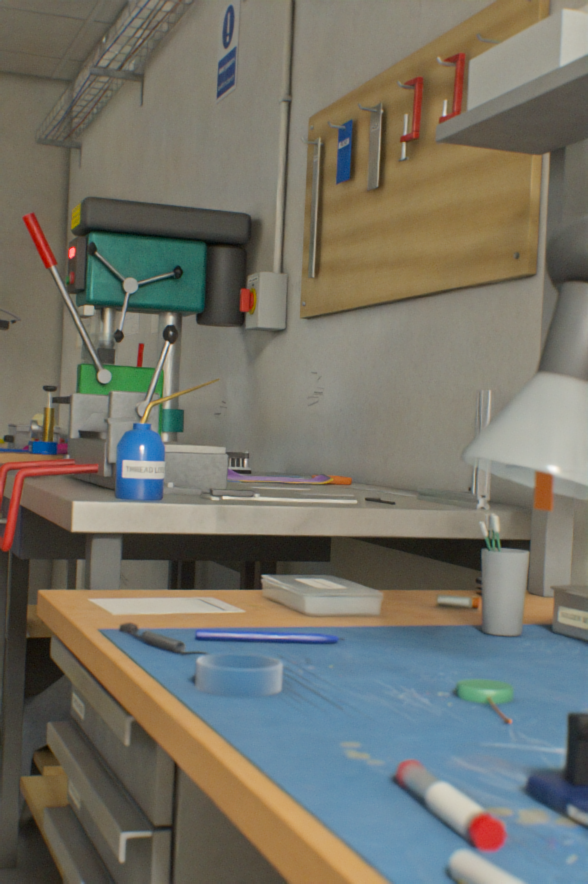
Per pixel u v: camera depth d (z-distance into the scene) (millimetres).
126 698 1017
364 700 944
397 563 2332
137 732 1106
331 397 2679
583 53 1380
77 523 1577
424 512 1737
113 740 1198
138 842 1087
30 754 2963
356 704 929
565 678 1068
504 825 653
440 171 2185
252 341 3213
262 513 1658
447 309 2179
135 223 3074
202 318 3204
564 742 841
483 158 2038
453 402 2143
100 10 4950
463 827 625
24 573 2794
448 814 643
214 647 1140
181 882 1038
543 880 575
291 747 795
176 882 1037
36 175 5970
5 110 5914
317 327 2775
